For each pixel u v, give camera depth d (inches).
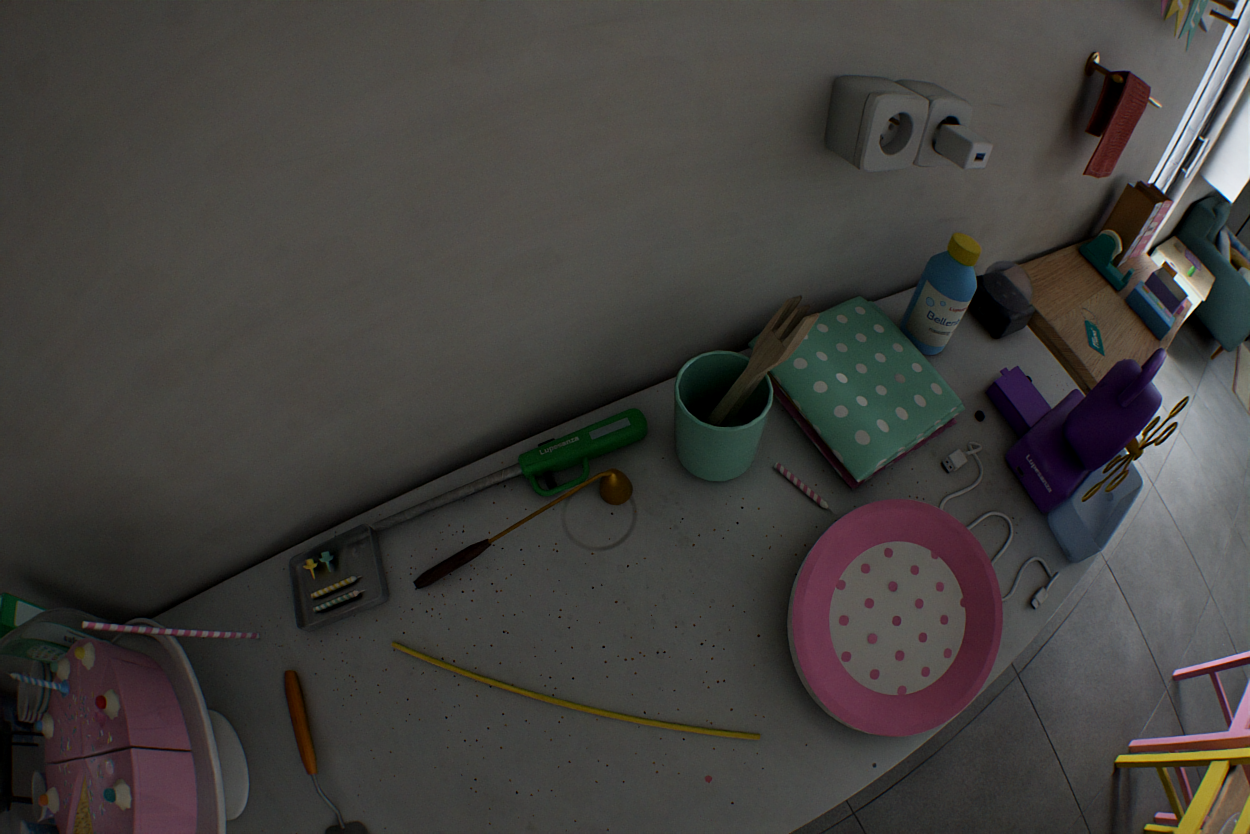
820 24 8.39
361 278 9.37
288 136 5.75
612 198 11.16
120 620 11.42
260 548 14.35
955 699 10.43
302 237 7.64
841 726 11.34
